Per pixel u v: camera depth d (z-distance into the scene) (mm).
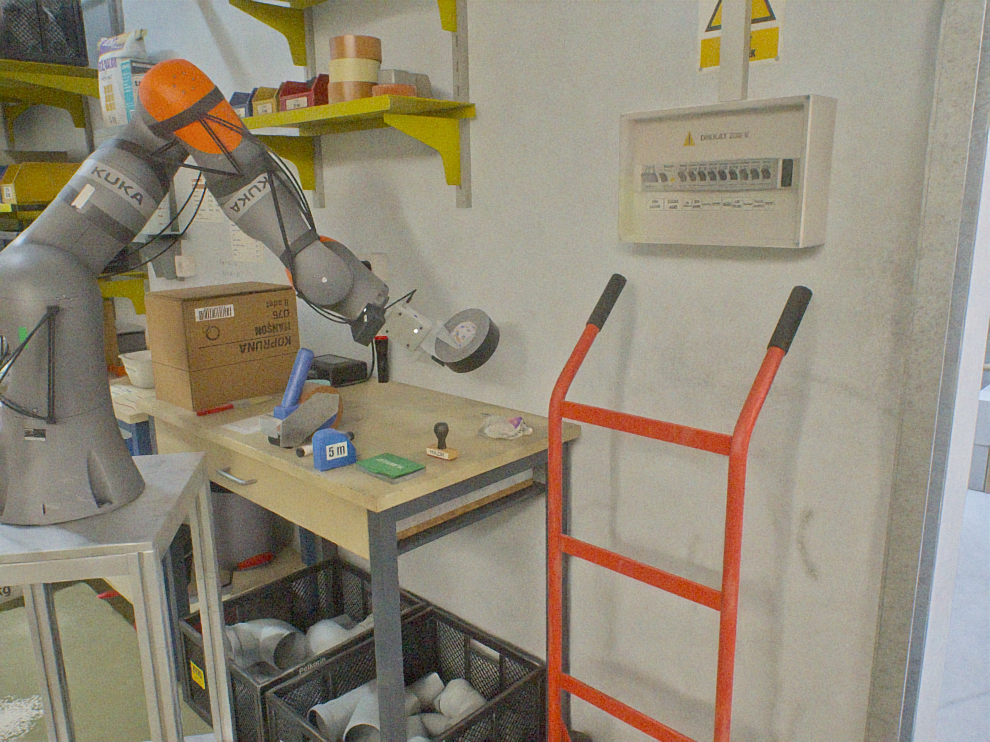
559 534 1381
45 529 1241
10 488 1266
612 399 1560
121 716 2034
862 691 1302
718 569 1457
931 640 1244
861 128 1149
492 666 1911
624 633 1648
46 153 3155
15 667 2258
